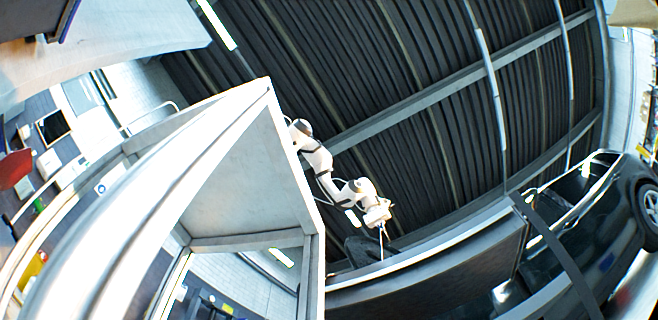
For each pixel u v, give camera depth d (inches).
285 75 170.98
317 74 171.03
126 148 16.18
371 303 24.60
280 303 164.60
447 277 22.27
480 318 31.59
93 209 3.00
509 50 141.77
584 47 123.16
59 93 61.07
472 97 173.30
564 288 9.39
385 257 75.11
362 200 41.46
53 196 48.30
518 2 122.73
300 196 18.08
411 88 172.90
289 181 17.39
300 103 181.07
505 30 139.95
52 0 5.98
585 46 121.17
